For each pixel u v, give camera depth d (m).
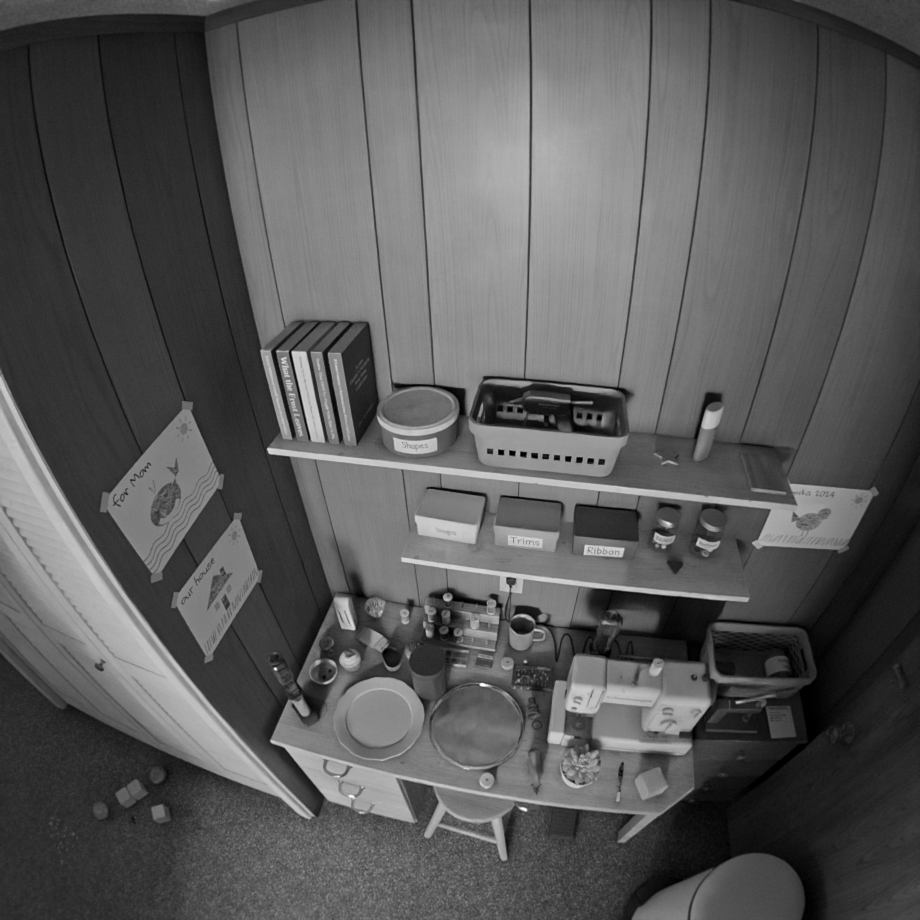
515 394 1.109
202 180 0.878
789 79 0.606
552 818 1.685
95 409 0.725
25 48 0.398
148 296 0.806
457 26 0.694
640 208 0.830
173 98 0.735
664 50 0.645
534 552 1.250
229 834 1.665
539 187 0.849
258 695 1.316
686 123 0.713
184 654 0.995
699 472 0.999
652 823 1.655
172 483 0.935
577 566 1.207
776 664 1.356
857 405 0.930
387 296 1.051
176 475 0.946
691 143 0.732
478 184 0.869
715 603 1.402
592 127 0.760
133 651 1.117
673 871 1.485
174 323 0.886
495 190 0.870
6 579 1.140
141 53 0.621
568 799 1.174
